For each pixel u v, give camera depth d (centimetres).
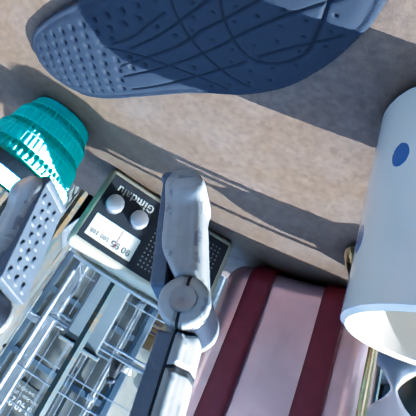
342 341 28.7
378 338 12.7
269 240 33.6
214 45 19.6
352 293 11.3
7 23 29.7
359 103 18.6
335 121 20.2
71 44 25.1
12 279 8.8
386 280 10.2
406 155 13.4
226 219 34.5
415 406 28.1
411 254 10.3
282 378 27.7
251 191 28.9
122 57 23.6
